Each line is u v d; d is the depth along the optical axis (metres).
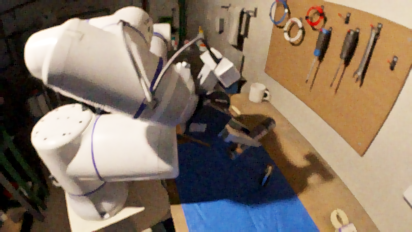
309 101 0.700
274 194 0.559
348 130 0.537
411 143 0.328
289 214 0.504
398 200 0.368
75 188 0.389
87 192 0.412
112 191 0.479
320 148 0.700
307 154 0.699
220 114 0.286
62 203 1.335
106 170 0.362
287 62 0.776
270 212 0.511
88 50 0.177
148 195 1.495
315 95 0.662
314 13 0.550
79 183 0.384
